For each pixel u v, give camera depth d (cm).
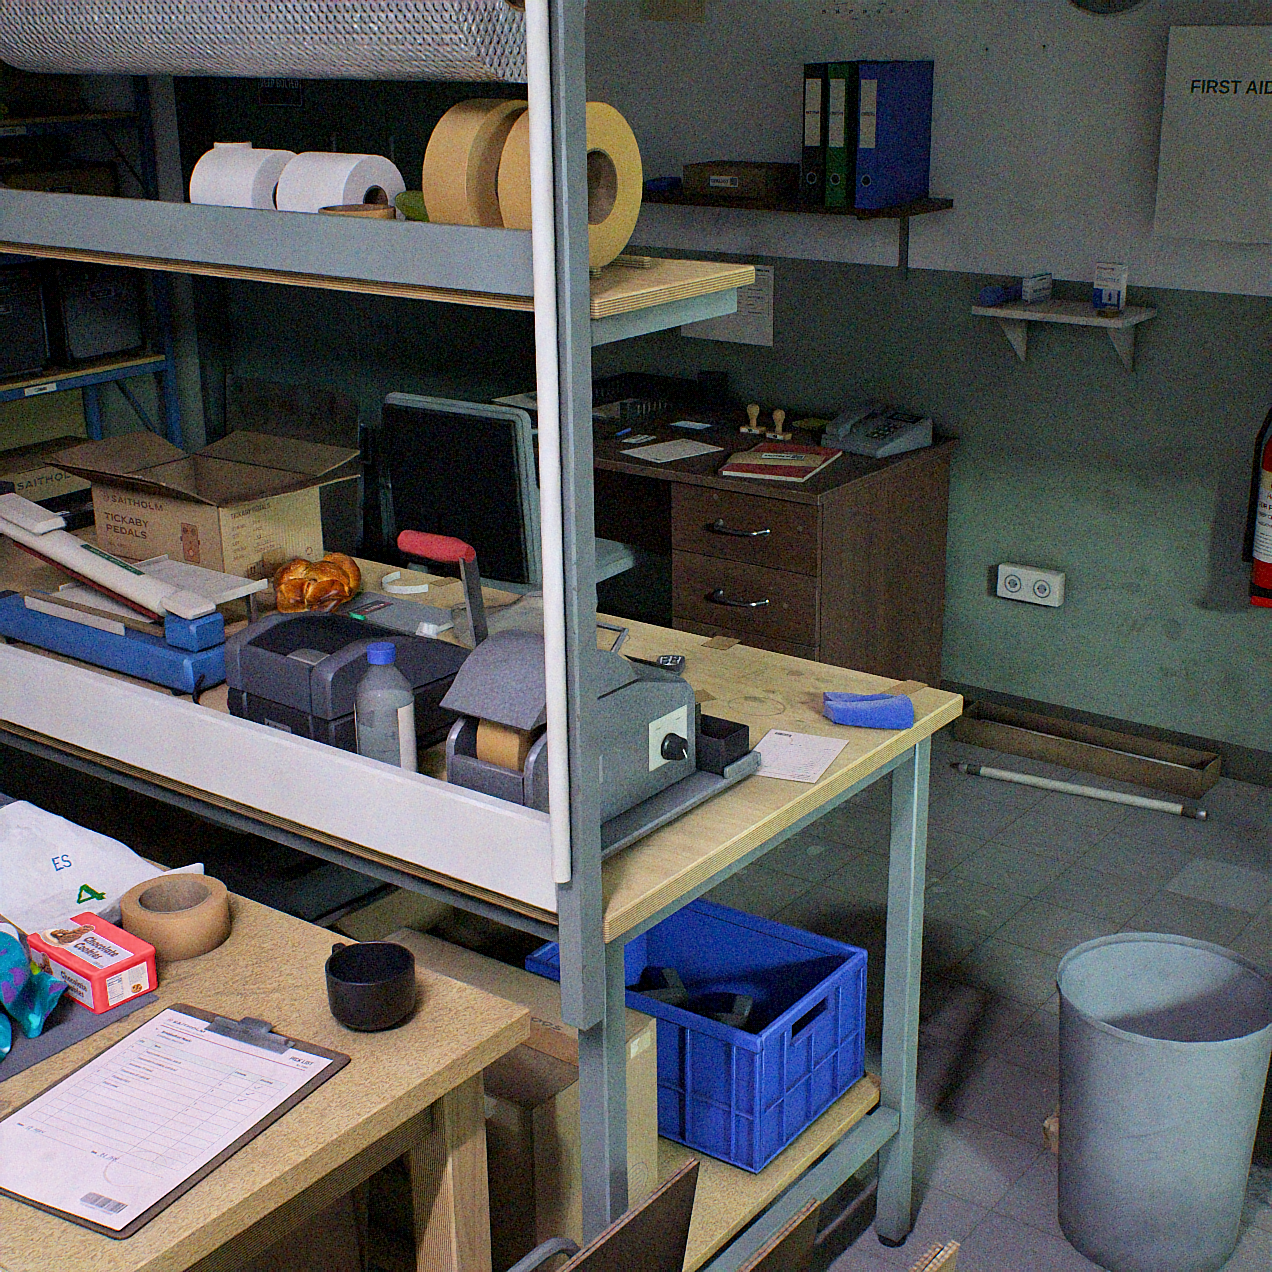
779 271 478.2
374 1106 172.8
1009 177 433.2
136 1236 155.0
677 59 479.3
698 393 494.8
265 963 198.9
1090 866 397.3
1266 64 377.3
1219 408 418.0
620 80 491.8
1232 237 391.0
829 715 241.9
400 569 309.6
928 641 468.5
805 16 453.8
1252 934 367.8
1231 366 413.8
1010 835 412.5
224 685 257.6
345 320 593.0
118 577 258.4
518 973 248.2
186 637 251.2
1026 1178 292.7
